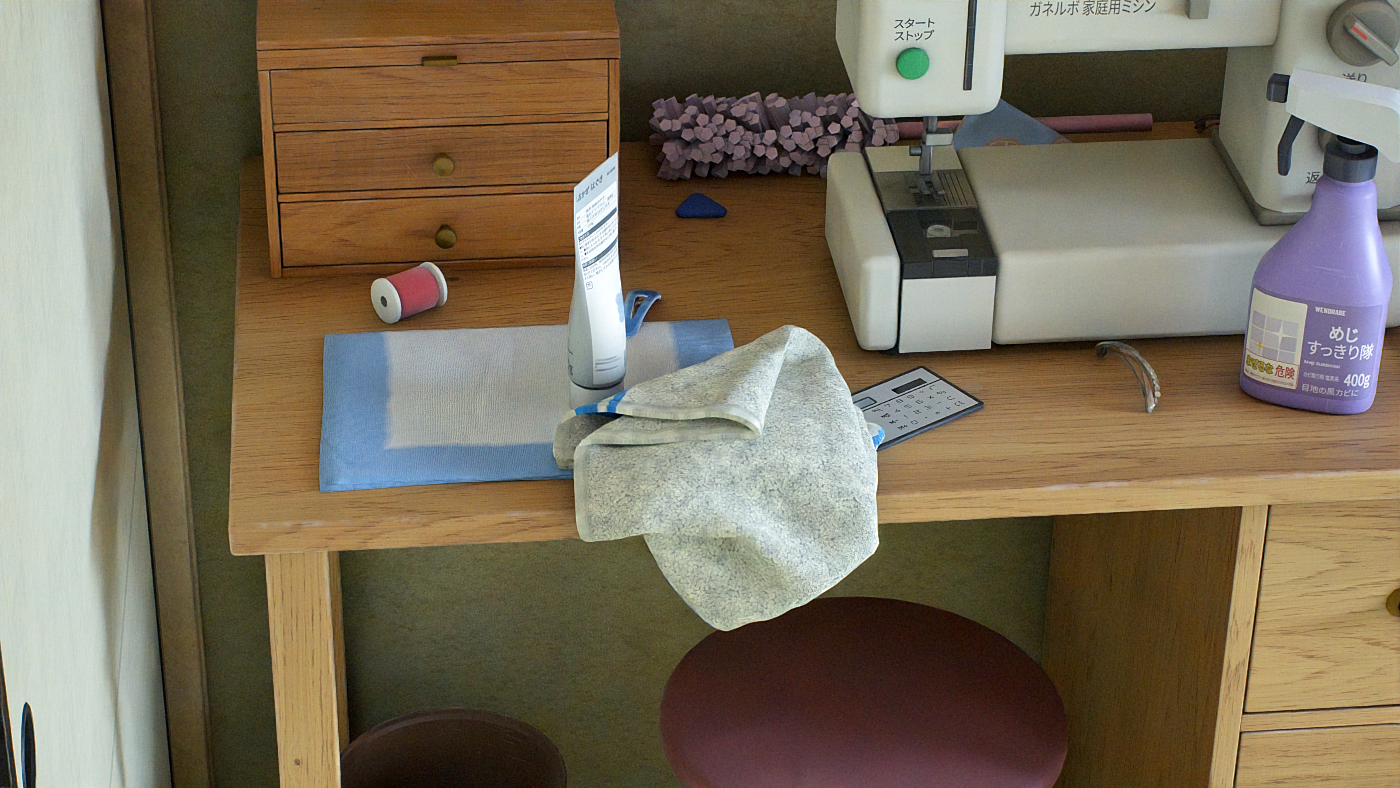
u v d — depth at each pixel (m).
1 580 1.534
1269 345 2.096
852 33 2.104
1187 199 2.200
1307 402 2.106
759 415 2.004
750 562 1.995
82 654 1.922
